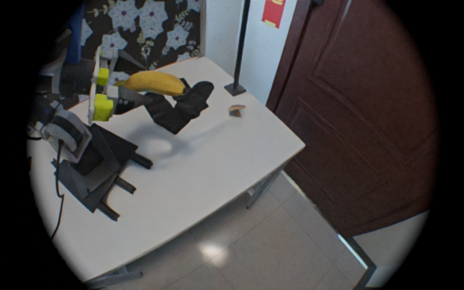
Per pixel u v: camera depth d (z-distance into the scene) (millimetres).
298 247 990
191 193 388
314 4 540
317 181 1038
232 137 492
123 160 384
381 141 586
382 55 438
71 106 490
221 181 414
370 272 804
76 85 171
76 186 323
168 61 663
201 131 493
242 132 506
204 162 438
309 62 720
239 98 590
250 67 1067
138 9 428
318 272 888
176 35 595
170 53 640
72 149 264
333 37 563
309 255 958
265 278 865
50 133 222
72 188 317
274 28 767
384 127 552
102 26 390
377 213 718
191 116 509
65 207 307
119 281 527
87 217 310
